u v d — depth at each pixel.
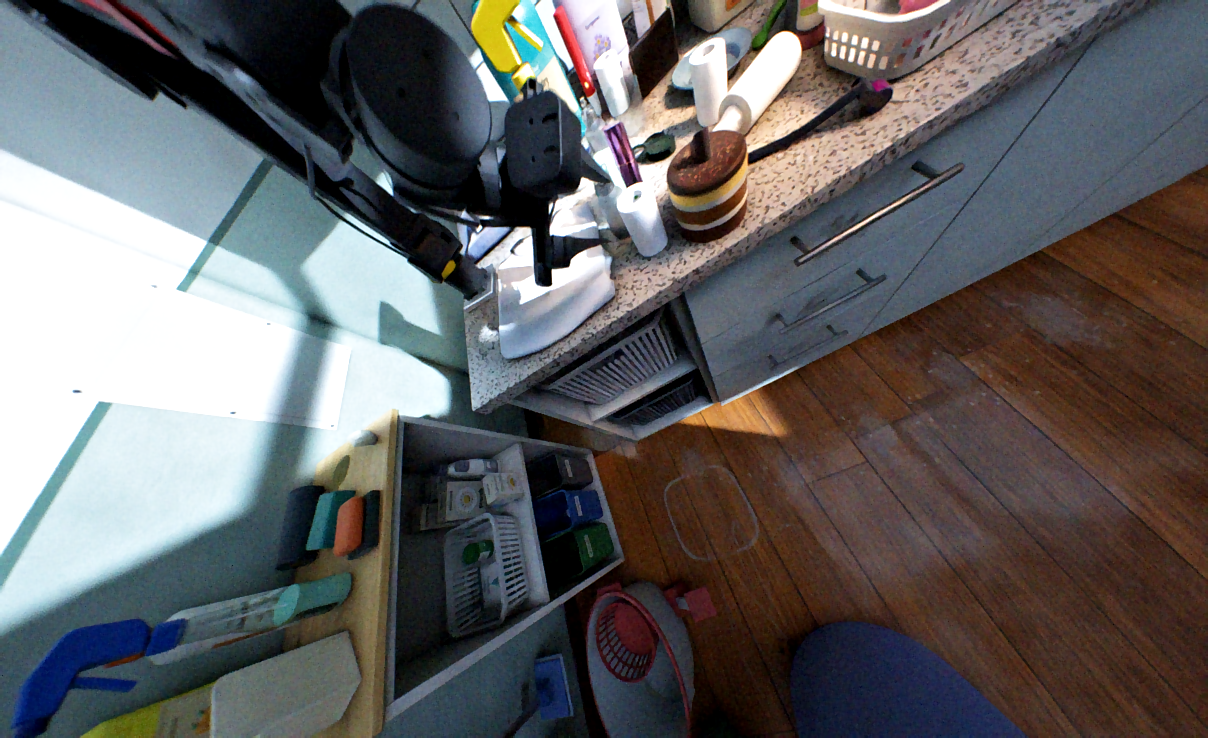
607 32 0.450
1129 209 0.762
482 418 1.203
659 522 1.084
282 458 0.601
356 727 0.347
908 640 0.687
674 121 0.438
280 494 0.572
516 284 0.474
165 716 0.323
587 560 0.895
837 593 0.798
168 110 0.431
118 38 0.195
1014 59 0.244
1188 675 0.519
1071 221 0.656
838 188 0.299
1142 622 0.563
